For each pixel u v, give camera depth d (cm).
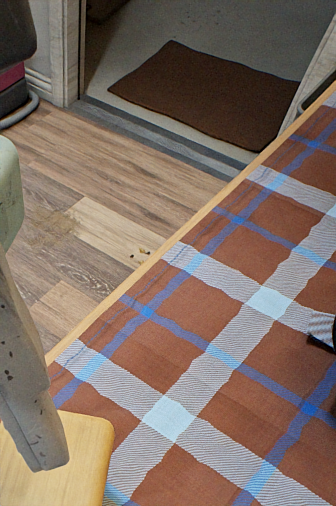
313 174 29.8
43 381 9.9
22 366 9.6
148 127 184.5
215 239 27.3
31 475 16.1
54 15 170.0
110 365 23.3
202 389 22.3
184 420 21.7
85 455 16.4
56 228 159.0
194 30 216.5
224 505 19.7
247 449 20.9
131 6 228.3
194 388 22.4
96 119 188.8
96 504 15.7
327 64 129.2
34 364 9.6
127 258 151.3
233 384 22.4
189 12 222.7
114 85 198.8
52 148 180.8
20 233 158.5
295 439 20.8
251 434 21.2
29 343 9.3
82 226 159.2
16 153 46.3
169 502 19.8
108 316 24.8
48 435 11.0
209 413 21.8
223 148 177.4
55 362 23.5
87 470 16.1
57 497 15.7
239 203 28.8
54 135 184.9
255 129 181.0
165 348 23.6
